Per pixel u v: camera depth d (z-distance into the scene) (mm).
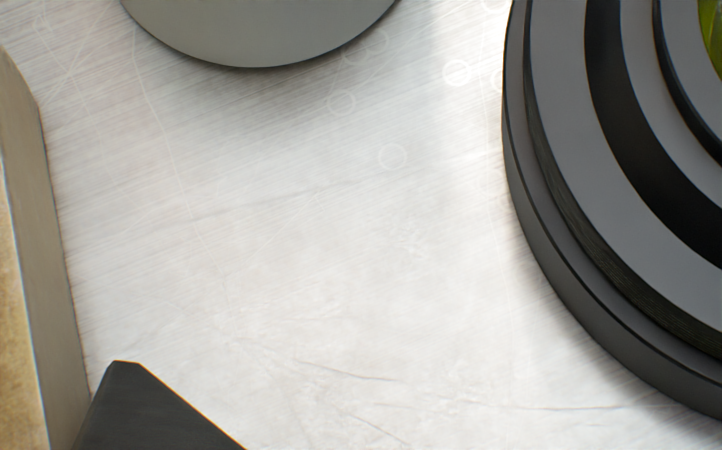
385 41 260
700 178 215
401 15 261
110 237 250
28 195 235
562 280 237
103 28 262
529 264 247
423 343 243
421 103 256
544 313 244
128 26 262
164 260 249
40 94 259
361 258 248
